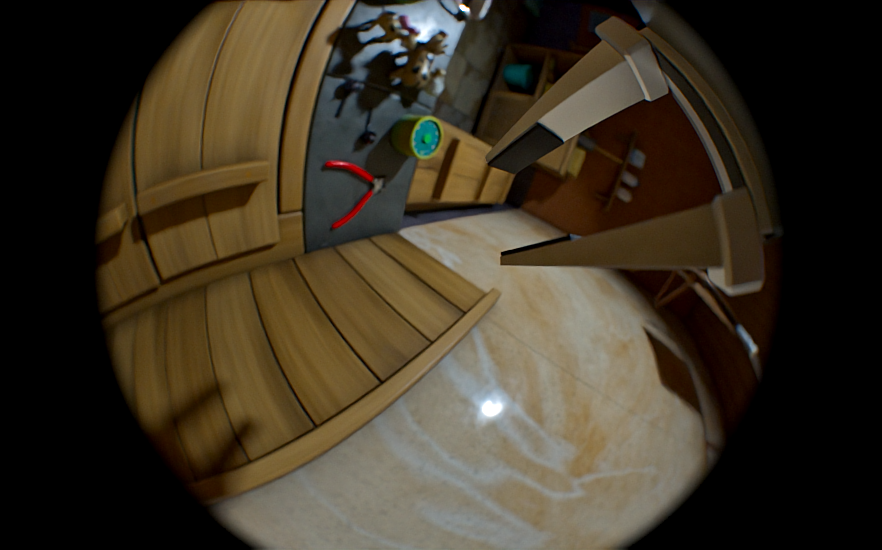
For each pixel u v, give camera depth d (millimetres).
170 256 95
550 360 295
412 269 400
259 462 52
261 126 151
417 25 195
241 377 118
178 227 100
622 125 855
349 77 207
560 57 721
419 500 90
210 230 152
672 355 366
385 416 167
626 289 817
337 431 117
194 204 115
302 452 85
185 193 86
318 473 85
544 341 336
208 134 90
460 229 712
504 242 739
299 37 96
